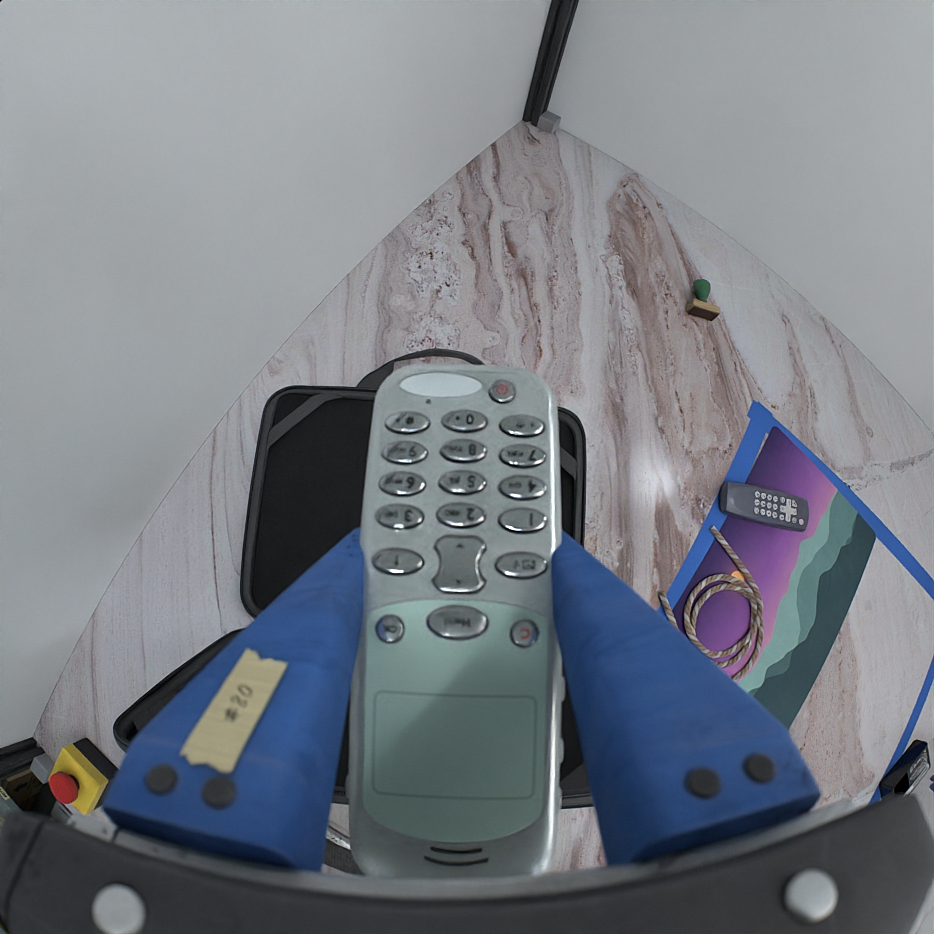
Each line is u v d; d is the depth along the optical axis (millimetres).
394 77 377
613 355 608
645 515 566
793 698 535
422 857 83
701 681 65
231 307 424
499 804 87
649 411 597
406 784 88
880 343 635
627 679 67
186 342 393
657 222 675
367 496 110
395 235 613
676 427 597
